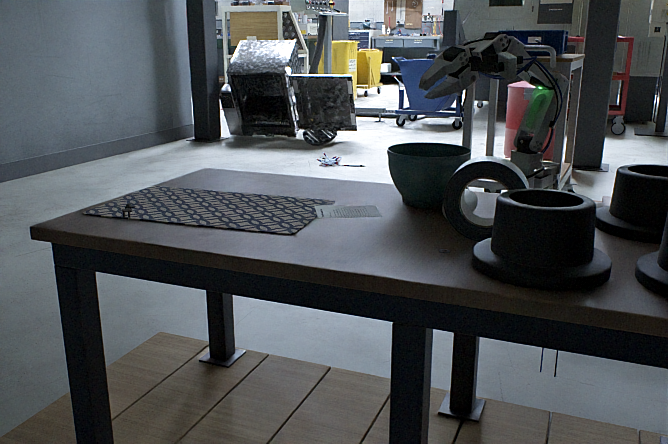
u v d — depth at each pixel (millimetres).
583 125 4518
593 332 816
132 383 1576
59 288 1166
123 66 5132
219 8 10336
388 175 4396
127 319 2183
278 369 1641
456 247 1011
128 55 5170
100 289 2441
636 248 1005
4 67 4139
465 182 1017
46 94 4469
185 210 1218
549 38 3066
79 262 1130
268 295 994
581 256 864
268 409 1466
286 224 1127
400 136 6067
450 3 11982
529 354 1940
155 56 5472
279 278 978
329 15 6938
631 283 865
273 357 1702
